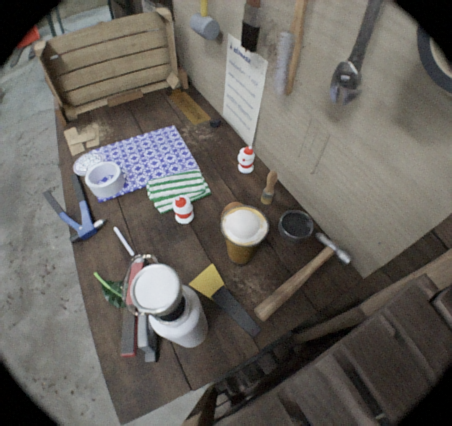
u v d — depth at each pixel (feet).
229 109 2.656
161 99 3.144
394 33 0.904
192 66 3.123
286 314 1.637
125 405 1.298
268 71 1.822
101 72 2.904
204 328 1.312
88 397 3.455
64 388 3.490
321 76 1.400
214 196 2.216
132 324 1.151
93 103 3.093
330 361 0.913
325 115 1.511
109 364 1.427
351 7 1.016
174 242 1.937
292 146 1.957
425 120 0.970
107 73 2.953
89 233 1.911
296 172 2.052
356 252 1.763
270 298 1.627
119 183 2.178
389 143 1.190
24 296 4.342
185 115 2.930
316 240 1.970
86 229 1.905
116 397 1.320
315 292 1.725
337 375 0.882
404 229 1.305
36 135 7.245
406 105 1.023
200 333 1.242
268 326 1.592
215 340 1.536
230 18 1.930
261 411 0.815
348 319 2.071
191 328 0.999
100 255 1.859
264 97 2.017
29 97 8.759
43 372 3.592
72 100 2.969
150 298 0.735
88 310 1.615
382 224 1.443
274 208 2.148
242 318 1.582
